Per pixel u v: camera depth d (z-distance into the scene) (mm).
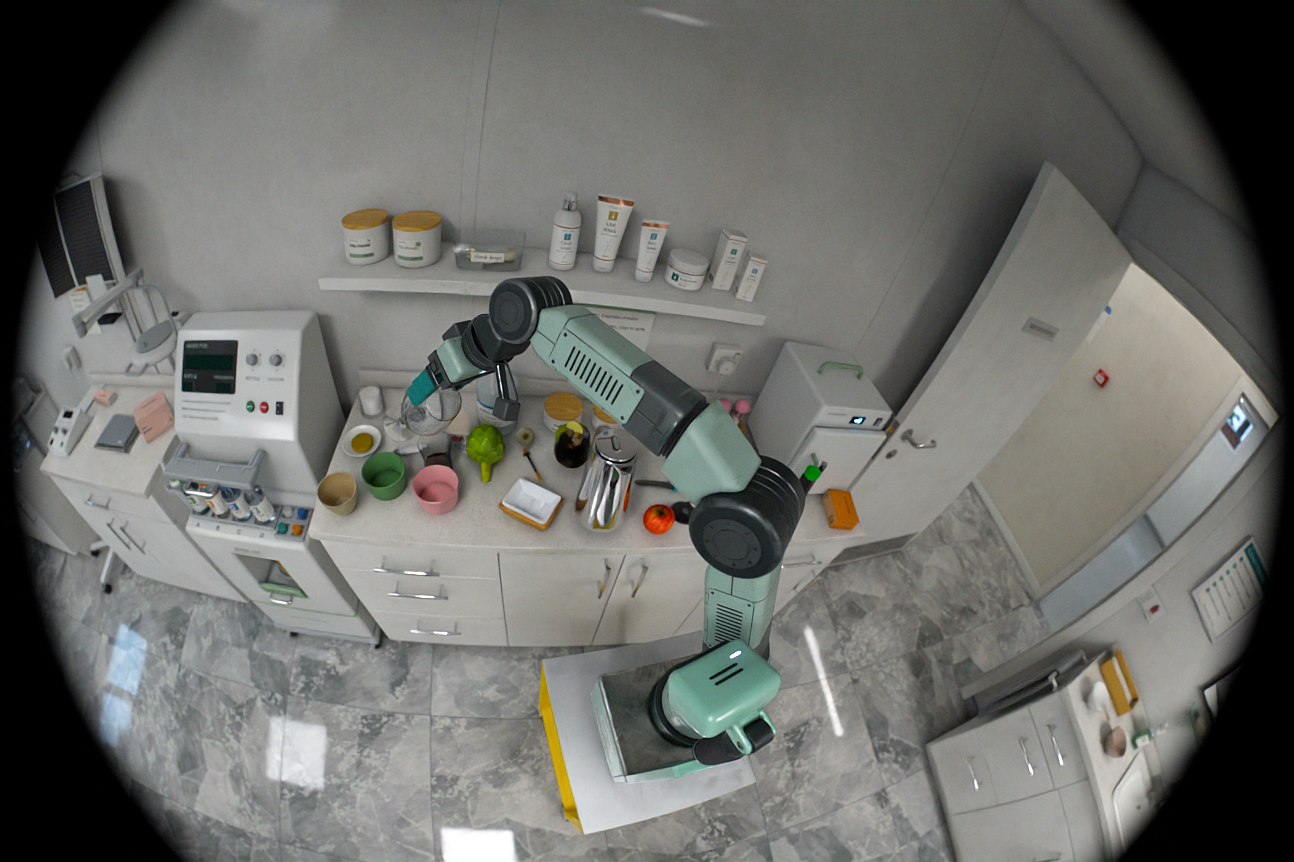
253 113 587
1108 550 2888
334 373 1137
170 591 1158
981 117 833
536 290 449
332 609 1135
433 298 1049
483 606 1214
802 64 759
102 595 927
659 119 834
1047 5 476
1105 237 930
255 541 844
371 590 1083
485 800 1135
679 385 445
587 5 632
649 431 432
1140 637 899
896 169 956
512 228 963
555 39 676
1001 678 1524
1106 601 1098
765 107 832
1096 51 498
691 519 435
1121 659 936
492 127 787
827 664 1795
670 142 875
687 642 1051
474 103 739
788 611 1969
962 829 1082
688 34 701
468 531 953
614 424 1236
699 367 1357
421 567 1014
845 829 1226
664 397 417
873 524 1944
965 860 982
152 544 909
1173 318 1381
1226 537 614
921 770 1426
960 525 2659
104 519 778
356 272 786
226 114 556
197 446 796
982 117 833
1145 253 957
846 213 1044
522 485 1036
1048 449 2373
